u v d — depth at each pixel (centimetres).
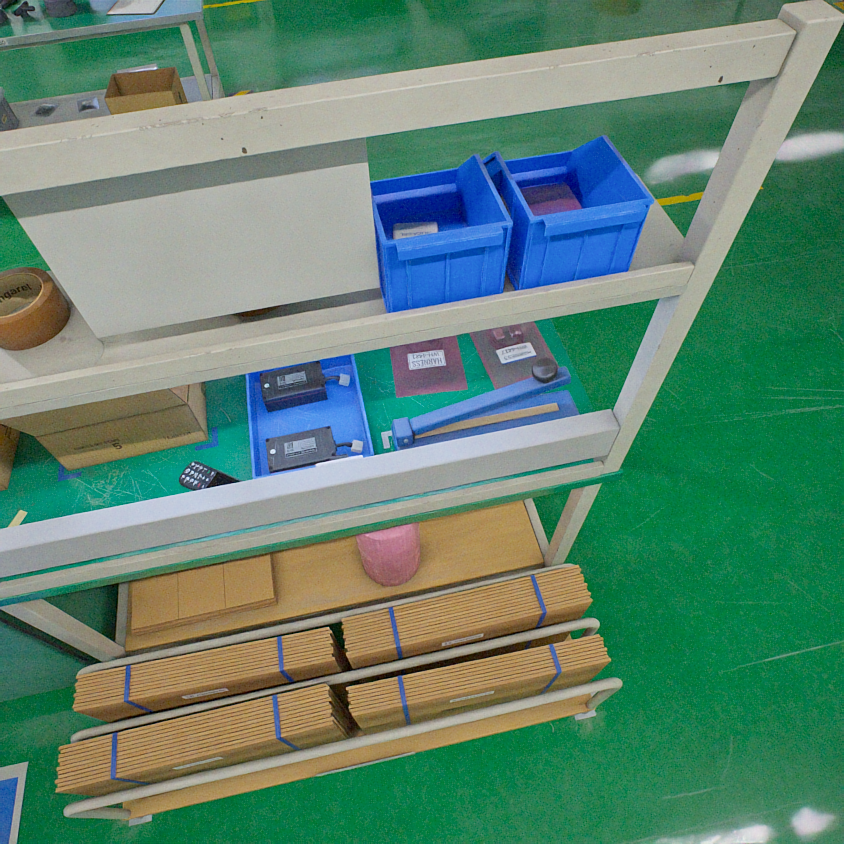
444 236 66.2
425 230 83.3
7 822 158.3
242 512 103.3
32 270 78.0
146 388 73.5
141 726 132.0
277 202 60.6
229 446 127.8
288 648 133.9
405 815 155.7
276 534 111.9
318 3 445.4
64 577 109.0
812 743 160.5
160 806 151.5
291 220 62.6
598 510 202.3
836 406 221.5
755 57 54.7
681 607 182.6
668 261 80.4
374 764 162.6
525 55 53.0
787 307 250.7
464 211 85.3
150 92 321.4
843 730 161.9
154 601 166.3
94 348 76.1
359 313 77.4
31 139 48.7
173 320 70.3
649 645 176.8
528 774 159.6
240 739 123.8
